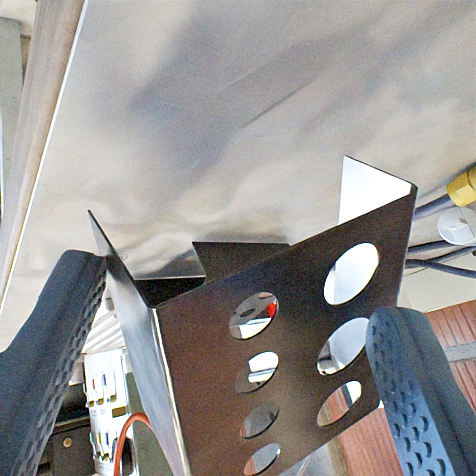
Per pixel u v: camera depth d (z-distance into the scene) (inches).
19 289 10.49
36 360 3.14
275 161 6.97
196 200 7.75
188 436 3.95
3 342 16.70
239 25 4.04
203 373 3.67
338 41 4.56
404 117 6.54
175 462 4.75
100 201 6.91
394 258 4.43
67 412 56.61
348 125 6.38
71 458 52.88
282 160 7.00
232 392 4.00
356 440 30.73
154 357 3.59
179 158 6.17
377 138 7.02
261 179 7.53
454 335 24.67
